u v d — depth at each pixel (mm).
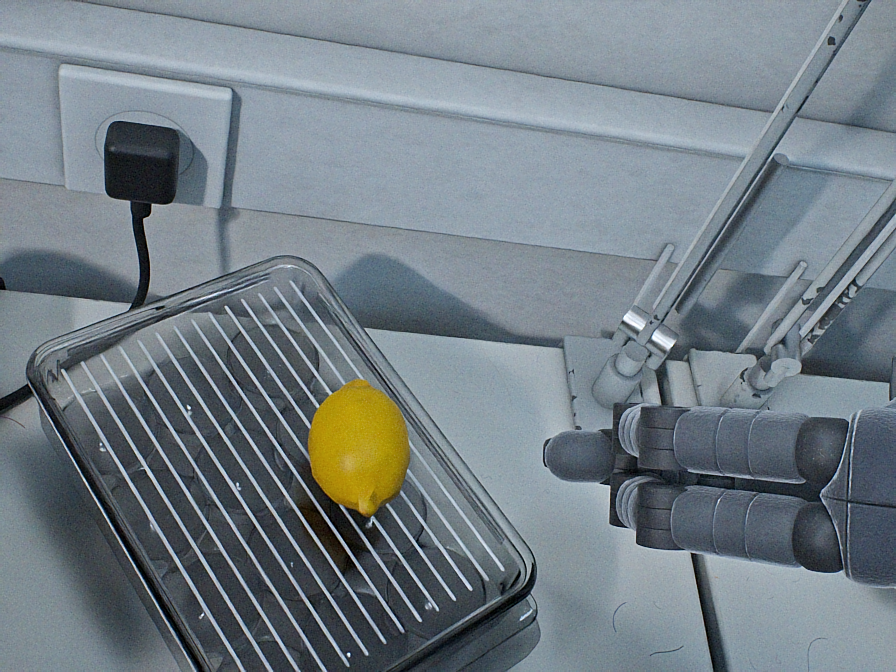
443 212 626
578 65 594
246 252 705
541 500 640
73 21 531
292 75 546
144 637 537
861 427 365
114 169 540
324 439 491
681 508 402
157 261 708
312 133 571
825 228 653
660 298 614
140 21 543
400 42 575
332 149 581
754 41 586
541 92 585
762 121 617
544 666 579
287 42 560
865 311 791
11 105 546
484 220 633
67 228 679
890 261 682
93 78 524
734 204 537
